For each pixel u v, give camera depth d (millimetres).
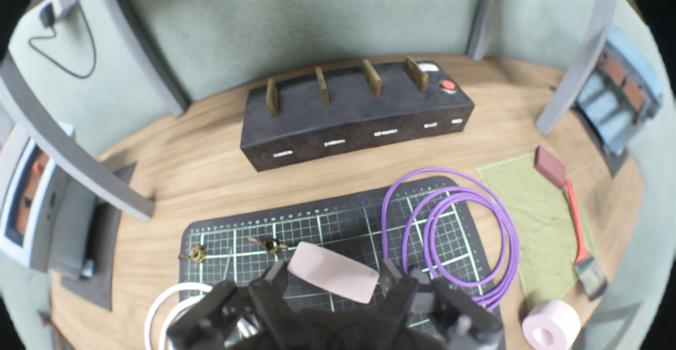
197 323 58
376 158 249
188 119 352
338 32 338
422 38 361
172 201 250
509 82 324
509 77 335
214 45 300
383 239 191
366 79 244
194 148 301
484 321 54
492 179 214
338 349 55
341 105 225
